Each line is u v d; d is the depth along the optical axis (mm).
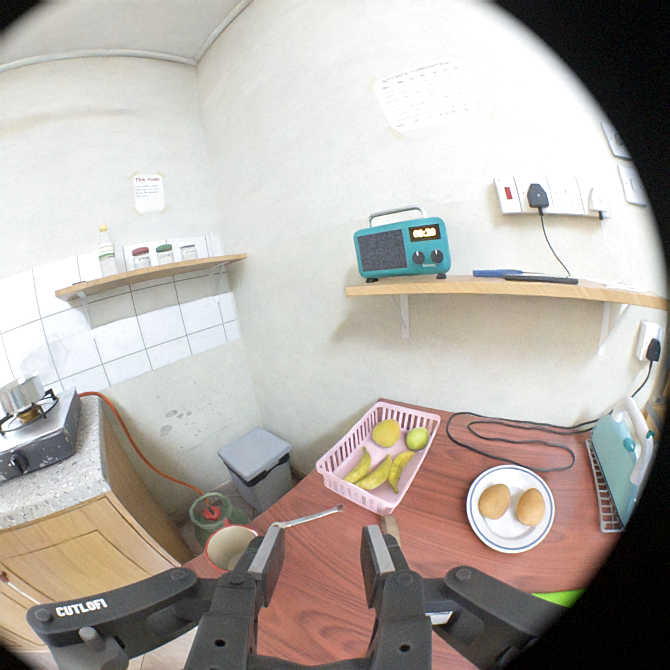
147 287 867
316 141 546
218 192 994
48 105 330
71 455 338
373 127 405
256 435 1147
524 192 193
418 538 218
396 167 421
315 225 678
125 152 693
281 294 898
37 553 169
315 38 308
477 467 288
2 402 297
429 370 534
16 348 513
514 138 155
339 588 183
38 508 198
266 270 919
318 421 955
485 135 209
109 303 768
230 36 476
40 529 199
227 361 1162
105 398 722
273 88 537
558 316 219
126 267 799
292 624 137
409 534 233
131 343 840
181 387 1005
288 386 1042
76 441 409
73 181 577
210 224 1036
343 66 337
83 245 671
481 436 349
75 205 612
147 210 824
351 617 130
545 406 263
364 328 667
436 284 324
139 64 529
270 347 1056
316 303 781
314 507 351
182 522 975
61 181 540
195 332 1030
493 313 362
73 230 630
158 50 514
